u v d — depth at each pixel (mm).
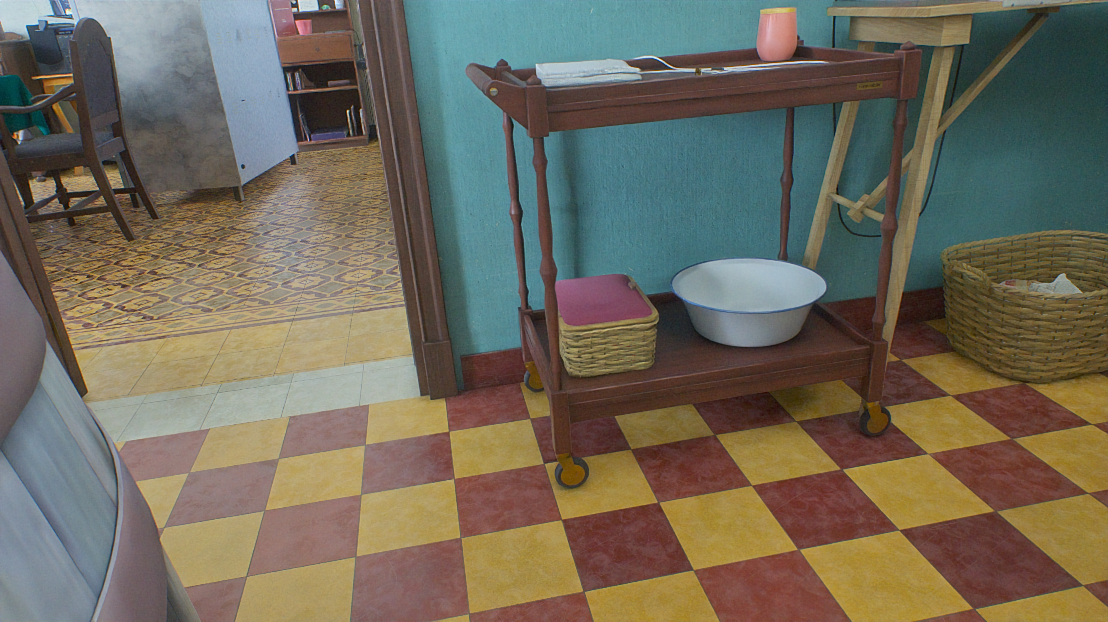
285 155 4856
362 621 1250
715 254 1962
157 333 2479
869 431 1630
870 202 1718
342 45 5279
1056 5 1447
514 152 1692
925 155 1526
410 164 1713
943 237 2073
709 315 1608
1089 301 1674
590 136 1785
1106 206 2137
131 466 1740
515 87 1223
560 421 1466
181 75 3932
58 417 250
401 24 1591
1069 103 1992
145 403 2026
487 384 1970
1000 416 1680
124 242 3555
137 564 262
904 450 1587
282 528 1491
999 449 1567
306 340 2340
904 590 1230
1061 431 1610
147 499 1614
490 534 1431
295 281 2865
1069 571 1243
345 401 1958
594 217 1862
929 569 1269
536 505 1502
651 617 1214
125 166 3815
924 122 1519
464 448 1712
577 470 1529
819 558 1310
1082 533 1322
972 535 1337
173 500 1604
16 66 4995
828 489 1485
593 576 1308
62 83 5028
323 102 5716
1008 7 1430
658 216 1893
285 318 2522
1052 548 1294
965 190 2031
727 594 1249
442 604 1273
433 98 1686
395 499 1553
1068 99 1987
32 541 205
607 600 1255
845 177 1950
